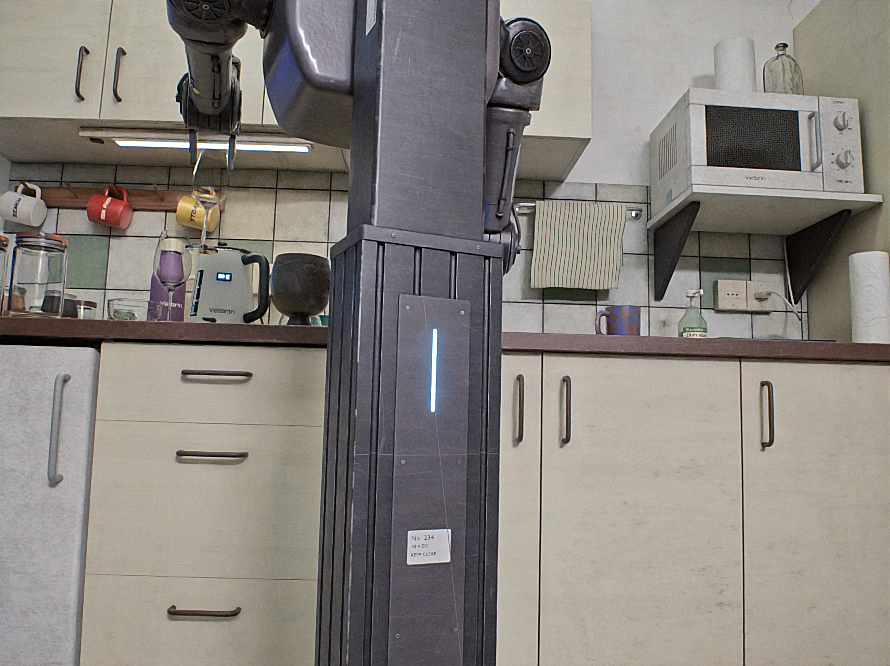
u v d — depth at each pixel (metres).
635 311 1.576
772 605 1.353
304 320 1.475
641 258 2.033
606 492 1.363
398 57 0.753
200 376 1.348
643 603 1.341
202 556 1.309
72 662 1.285
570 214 1.961
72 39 1.692
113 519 1.308
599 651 1.326
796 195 1.698
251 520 1.321
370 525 0.679
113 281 1.945
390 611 0.671
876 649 1.354
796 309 2.039
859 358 1.397
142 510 1.313
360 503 0.672
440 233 0.754
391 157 0.738
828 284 1.940
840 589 1.364
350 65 0.842
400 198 0.737
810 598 1.359
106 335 1.324
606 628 1.332
